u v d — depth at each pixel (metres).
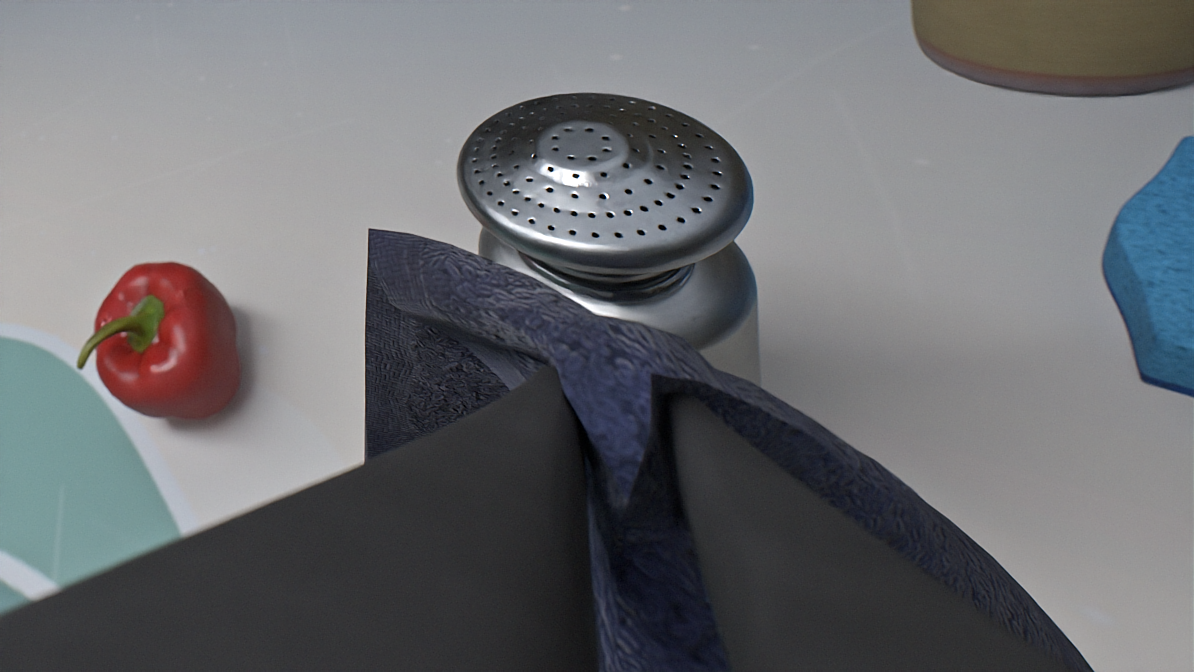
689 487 0.077
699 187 0.217
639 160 0.225
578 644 0.055
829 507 0.070
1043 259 0.329
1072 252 0.328
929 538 0.107
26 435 0.444
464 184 0.251
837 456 0.101
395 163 0.483
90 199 0.587
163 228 0.526
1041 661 0.054
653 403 0.090
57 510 0.401
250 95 0.603
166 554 0.056
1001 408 0.299
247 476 0.372
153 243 0.518
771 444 0.099
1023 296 0.322
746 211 0.213
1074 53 0.355
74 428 0.433
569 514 0.069
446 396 0.139
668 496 0.088
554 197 0.229
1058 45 0.356
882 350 0.321
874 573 0.060
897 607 0.057
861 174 0.375
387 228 0.447
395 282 0.114
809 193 0.375
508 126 0.258
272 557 0.055
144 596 0.051
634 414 0.086
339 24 0.629
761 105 0.419
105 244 0.539
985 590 0.115
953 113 0.383
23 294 0.536
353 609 0.051
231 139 0.570
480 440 0.077
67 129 0.682
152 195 0.558
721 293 0.237
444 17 0.578
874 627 0.054
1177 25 0.338
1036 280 0.324
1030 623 0.120
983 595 0.114
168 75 0.680
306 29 0.643
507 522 0.063
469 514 0.063
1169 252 0.297
